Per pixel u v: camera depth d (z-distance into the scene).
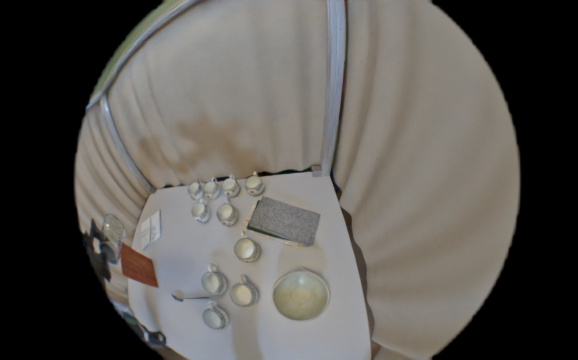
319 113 0.468
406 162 0.185
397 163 0.208
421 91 0.111
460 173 0.086
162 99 0.282
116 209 0.252
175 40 0.140
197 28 0.145
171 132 0.391
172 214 0.490
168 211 0.500
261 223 0.449
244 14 0.162
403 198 0.205
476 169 0.058
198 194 0.533
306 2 0.154
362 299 0.280
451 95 0.066
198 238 0.425
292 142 0.550
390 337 0.112
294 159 0.617
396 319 0.138
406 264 0.177
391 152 0.224
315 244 0.424
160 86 0.242
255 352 0.156
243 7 0.138
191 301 0.247
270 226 0.442
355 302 0.278
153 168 0.518
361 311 0.252
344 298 0.293
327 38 0.246
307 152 0.602
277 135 0.525
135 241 0.335
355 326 0.218
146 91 0.223
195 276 0.320
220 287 0.277
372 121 0.255
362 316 0.239
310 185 0.596
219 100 0.367
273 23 0.212
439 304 0.056
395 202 0.227
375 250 0.311
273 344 0.189
